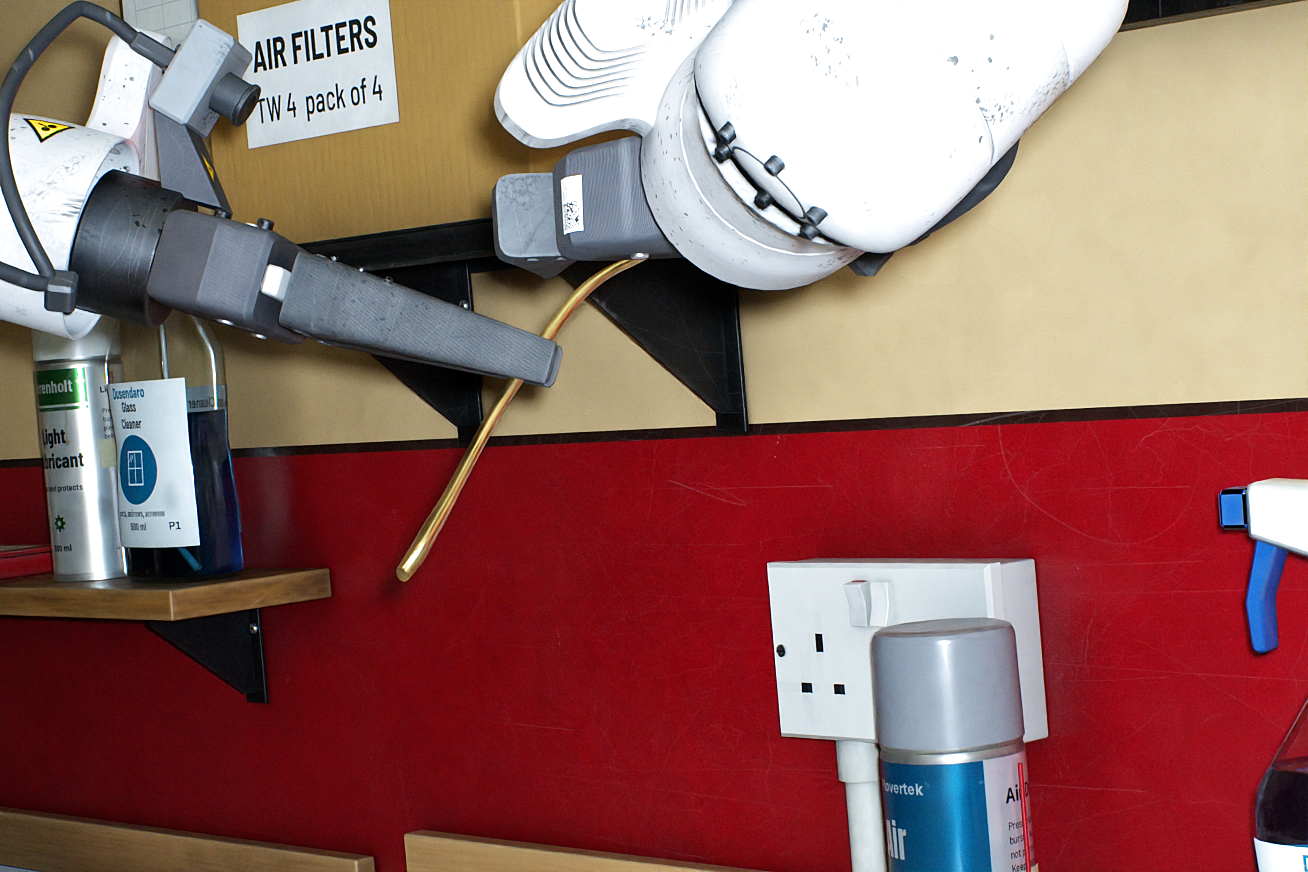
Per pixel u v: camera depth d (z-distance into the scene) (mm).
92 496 1820
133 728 1946
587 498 1570
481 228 1345
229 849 1841
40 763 2045
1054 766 1337
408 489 1691
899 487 1395
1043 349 1319
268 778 1829
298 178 1497
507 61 1366
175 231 1002
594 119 819
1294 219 1210
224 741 1863
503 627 1635
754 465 1469
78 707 1998
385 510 1709
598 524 1565
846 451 1419
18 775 2071
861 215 657
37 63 1960
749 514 1475
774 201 732
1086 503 1309
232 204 1542
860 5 643
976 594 1316
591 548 1571
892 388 1392
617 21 820
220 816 1875
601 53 820
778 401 1452
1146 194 1267
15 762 2072
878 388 1399
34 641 2036
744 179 727
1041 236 1314
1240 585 1249
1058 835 1339
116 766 1967
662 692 1538
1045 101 669
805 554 1447
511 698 1636
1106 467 1298
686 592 1517
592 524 1569
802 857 1469
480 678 1656
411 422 1682
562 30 817
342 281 997
